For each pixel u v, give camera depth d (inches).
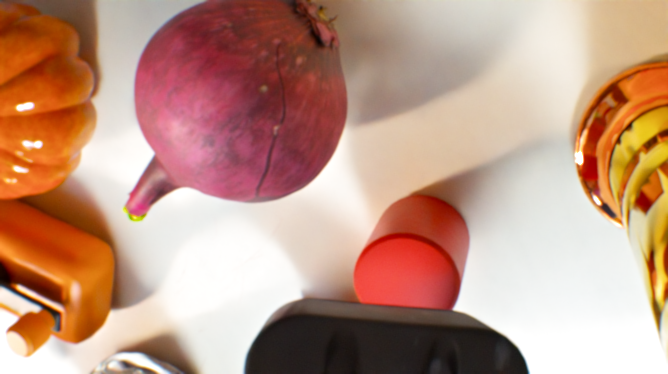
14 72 8.74
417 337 4.08
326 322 4.04
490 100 9.53
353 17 9.53
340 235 10.75
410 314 4.60
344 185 10.44
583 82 9.17
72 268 10.61
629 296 10.10
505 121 9.59
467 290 10.62
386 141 10.06
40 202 11.87
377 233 9.19
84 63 9.80
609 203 9.21
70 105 9.40
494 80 9.43
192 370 12.42
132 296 12.11
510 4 9.02
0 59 8.62
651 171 6.55
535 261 10.22
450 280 8.86
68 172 10.09
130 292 12.09
